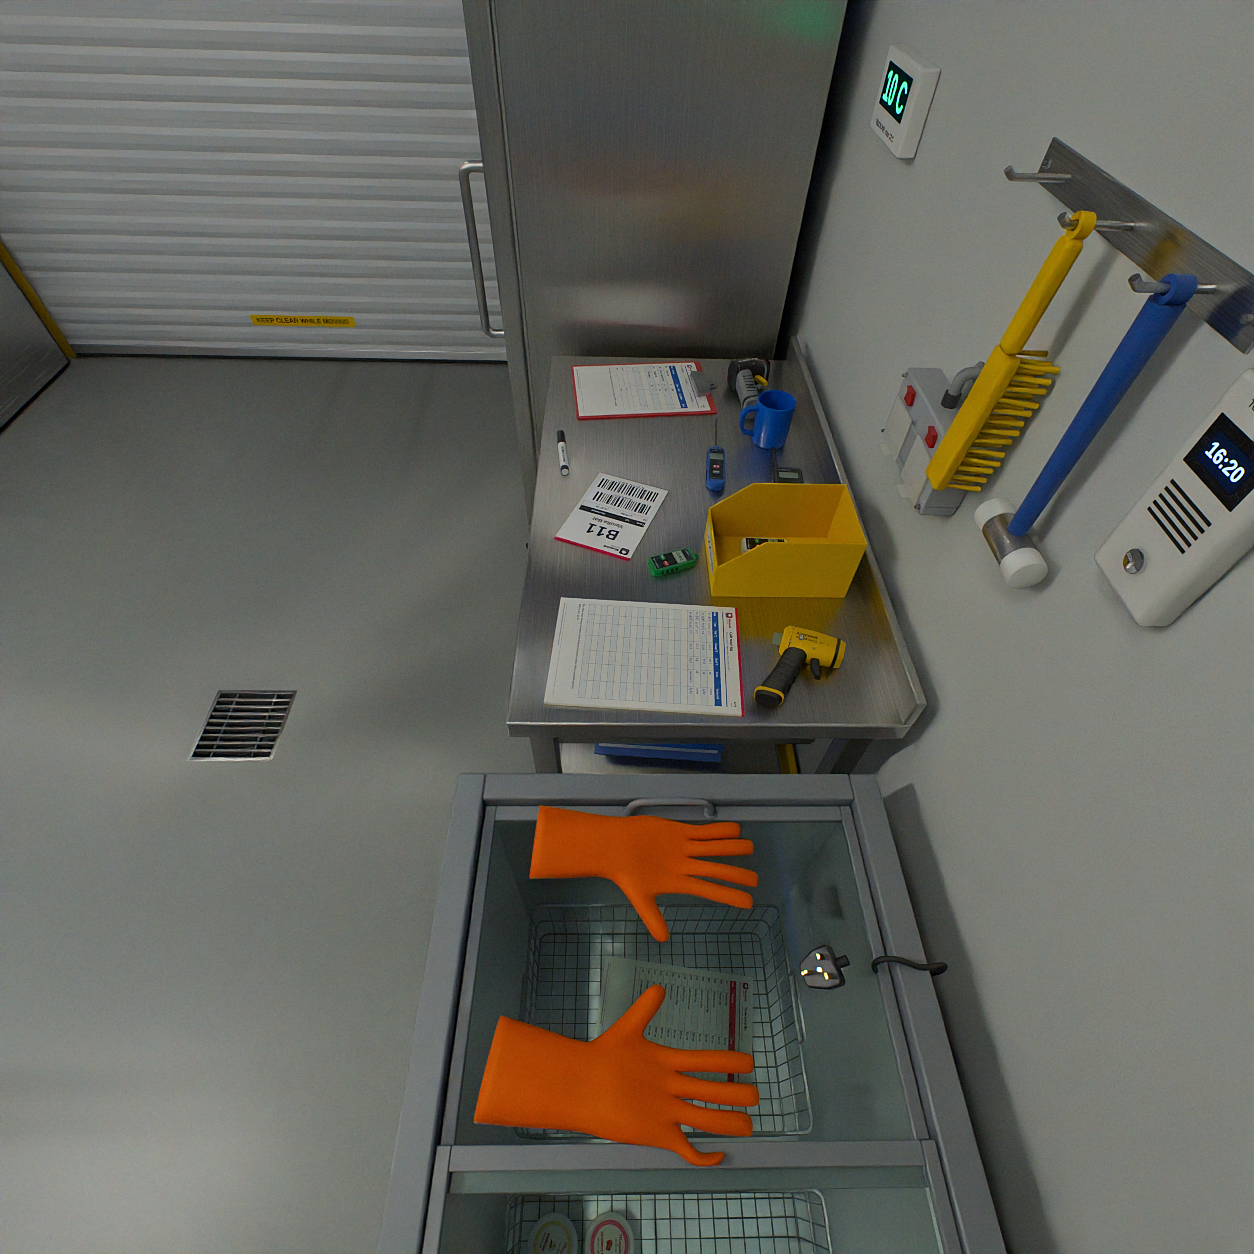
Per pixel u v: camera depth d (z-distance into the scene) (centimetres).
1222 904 50.0
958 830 88.0
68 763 187.8
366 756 191.6
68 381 313.7
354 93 250.7
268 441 287.3
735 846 87.9
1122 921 59.8
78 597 227.6
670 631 104.5
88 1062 143.0
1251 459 44.9
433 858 173.1
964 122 87.8
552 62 121.5
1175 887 54.2
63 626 219.4
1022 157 75.3
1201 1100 51.7
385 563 241.7
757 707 96.5
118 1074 141.8
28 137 259.8
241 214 281.5
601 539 118.1
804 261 161.2
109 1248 124.6
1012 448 76.7
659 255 147.8
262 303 309.4
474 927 82.9
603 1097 68.9
